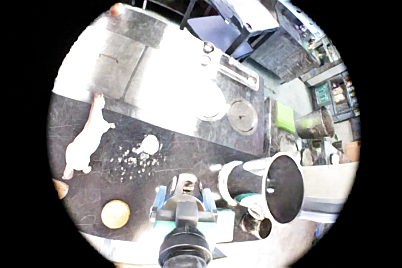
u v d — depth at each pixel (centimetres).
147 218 40.9
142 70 65.5
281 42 192.9
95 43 57.3
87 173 36.4
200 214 17.8
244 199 40.5
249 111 93.7
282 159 44.2
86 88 52.6
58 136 34.4
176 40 79.5
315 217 48.8
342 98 275.9
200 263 11.2
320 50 375.6
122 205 37.0
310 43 212.6
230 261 152.0
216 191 53.4
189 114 72.5
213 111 80.2
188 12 106.4
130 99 60.2
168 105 67.5
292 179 45.0
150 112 63.6
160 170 46.0
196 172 51.5
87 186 35.6
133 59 64.6
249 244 168.8
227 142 79.4
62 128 35.4
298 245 211.8
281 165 46.8
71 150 26.4
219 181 52.9
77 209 32.8
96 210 35.2
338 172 42.2
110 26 62.8
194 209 16.3
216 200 52.6
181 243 12.2
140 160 44.0
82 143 28.0
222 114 81.6
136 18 70.7
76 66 52.0
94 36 57.8
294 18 202.5
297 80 331.5
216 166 55.8
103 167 38.7
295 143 105.3
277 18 167.3
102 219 33.8
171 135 50.4
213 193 52.7
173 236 13.2
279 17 177.0
